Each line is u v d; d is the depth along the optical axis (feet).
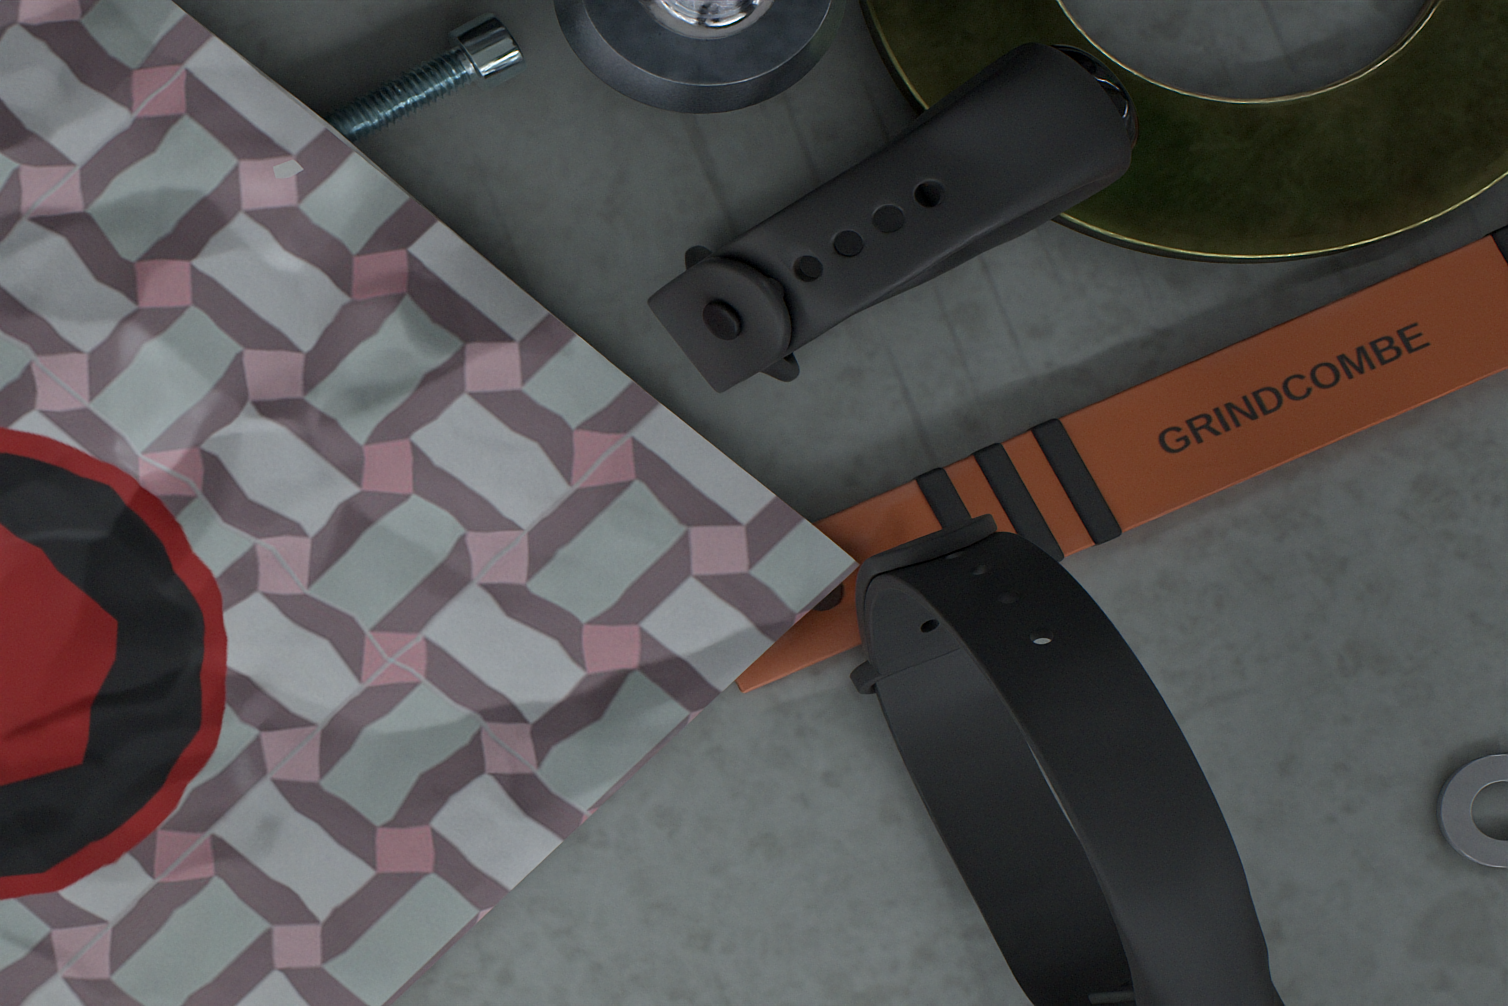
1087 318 1.518
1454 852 1.507
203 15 1.522
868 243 1.326
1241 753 1.509
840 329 1.517
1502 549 1.514
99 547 1.507
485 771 1.501
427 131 1.520
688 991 1.503
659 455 1.505
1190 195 1.505
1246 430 1.501
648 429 1.505
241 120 1.496
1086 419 1.501
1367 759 1.509
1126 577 1.512
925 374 1.516
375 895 1.498
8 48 1.510
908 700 1.493
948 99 1.437
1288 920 1.505
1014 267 1.519
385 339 1.505
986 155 1.322
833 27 1.455
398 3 1.523
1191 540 1.513
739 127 1.521
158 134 1.502
